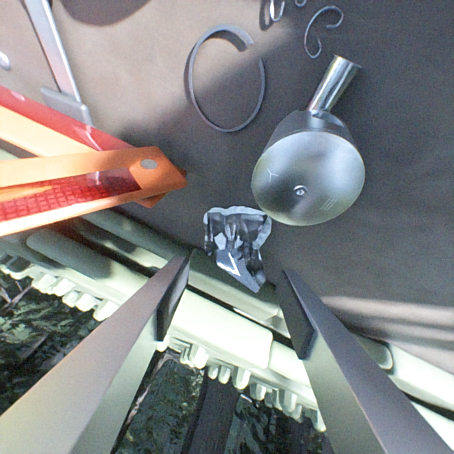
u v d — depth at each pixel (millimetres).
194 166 131
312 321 52
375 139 84
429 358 200
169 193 162
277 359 159
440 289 130
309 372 50
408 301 150
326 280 169
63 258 162
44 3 88
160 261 227
